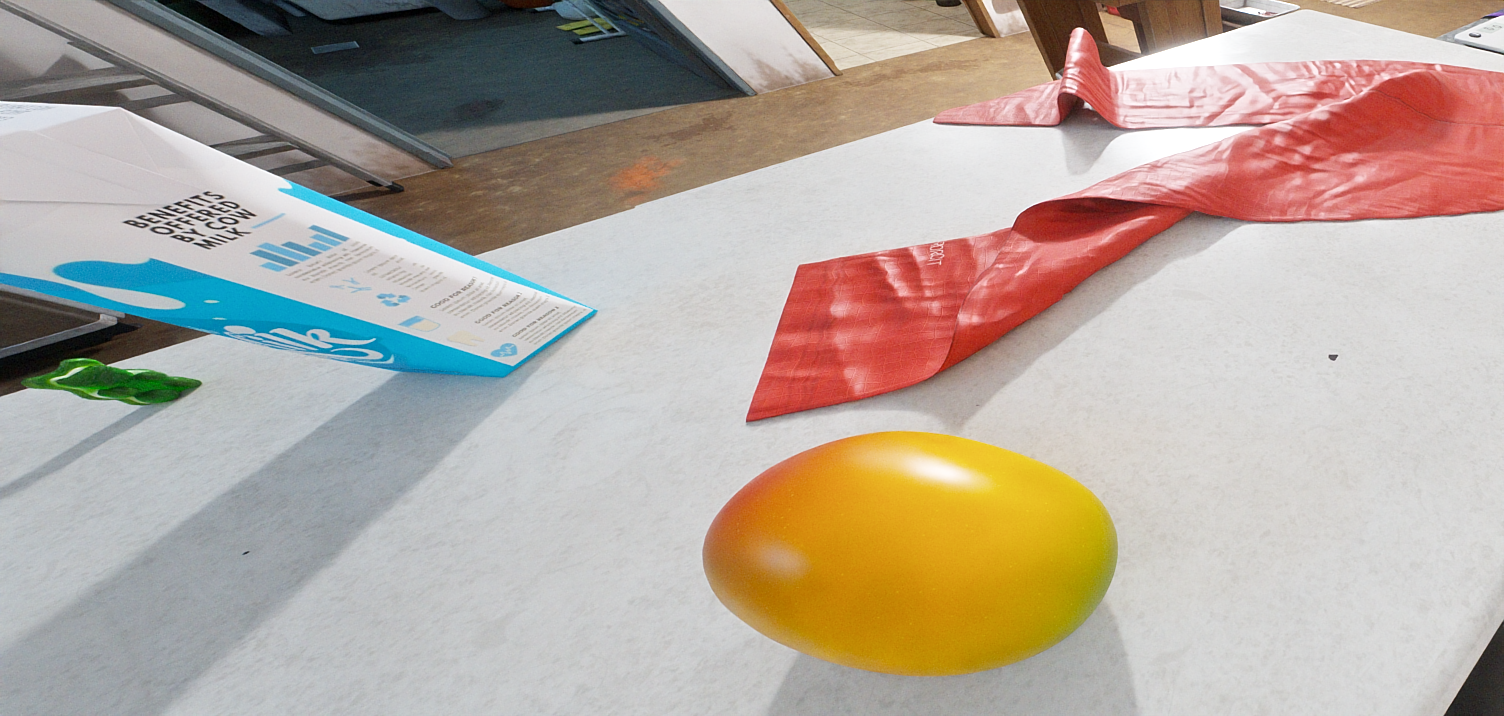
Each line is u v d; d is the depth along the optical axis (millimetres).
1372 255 314
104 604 173
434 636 169
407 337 210
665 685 161
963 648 129
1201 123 421
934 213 332
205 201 168
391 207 1668
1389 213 341
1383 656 171
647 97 2238
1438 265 309
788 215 327
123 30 1343
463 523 193
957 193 348
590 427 222
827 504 135
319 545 187
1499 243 325
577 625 172
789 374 241
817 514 133
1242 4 1976
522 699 158
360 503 197
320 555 184
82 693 156
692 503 200
